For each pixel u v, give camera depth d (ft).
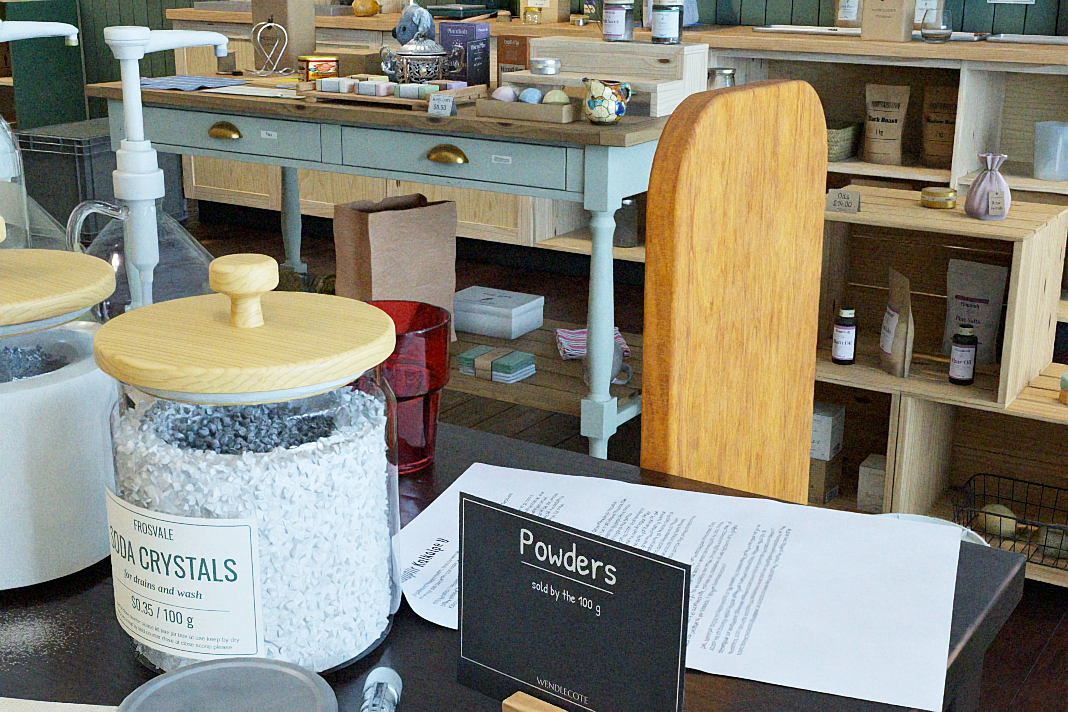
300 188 18.806
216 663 1.447
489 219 17.261
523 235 17.014
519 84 10.524
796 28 15.727
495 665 1.954
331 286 12.158
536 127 9.340
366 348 1.963
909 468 9.136
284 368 1.874
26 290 2.249
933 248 9.737
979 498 9.908
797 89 3.183
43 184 18.704
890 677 2.082
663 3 10.083
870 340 9.892
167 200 19.807
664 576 1.739
